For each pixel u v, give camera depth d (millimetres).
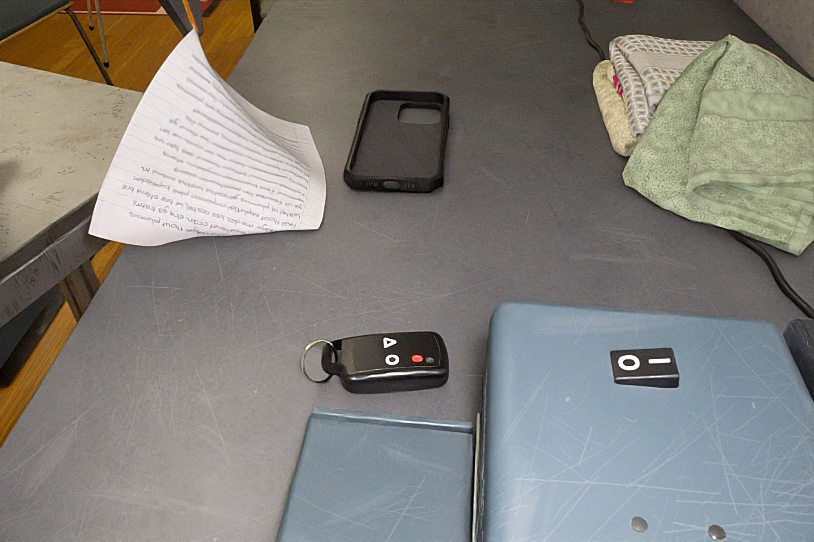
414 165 531
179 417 343
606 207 494
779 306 410
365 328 394
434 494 257
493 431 198
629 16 817
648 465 185
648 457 187
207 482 314
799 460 186
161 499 307
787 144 483
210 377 364
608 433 193
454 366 371
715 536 168
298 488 258
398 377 347
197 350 380
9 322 1661
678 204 479
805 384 212
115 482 314
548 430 194
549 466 184
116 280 427
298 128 580
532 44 745
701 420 197
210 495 308
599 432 193
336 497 255
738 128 485
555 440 191
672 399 203
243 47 3087
